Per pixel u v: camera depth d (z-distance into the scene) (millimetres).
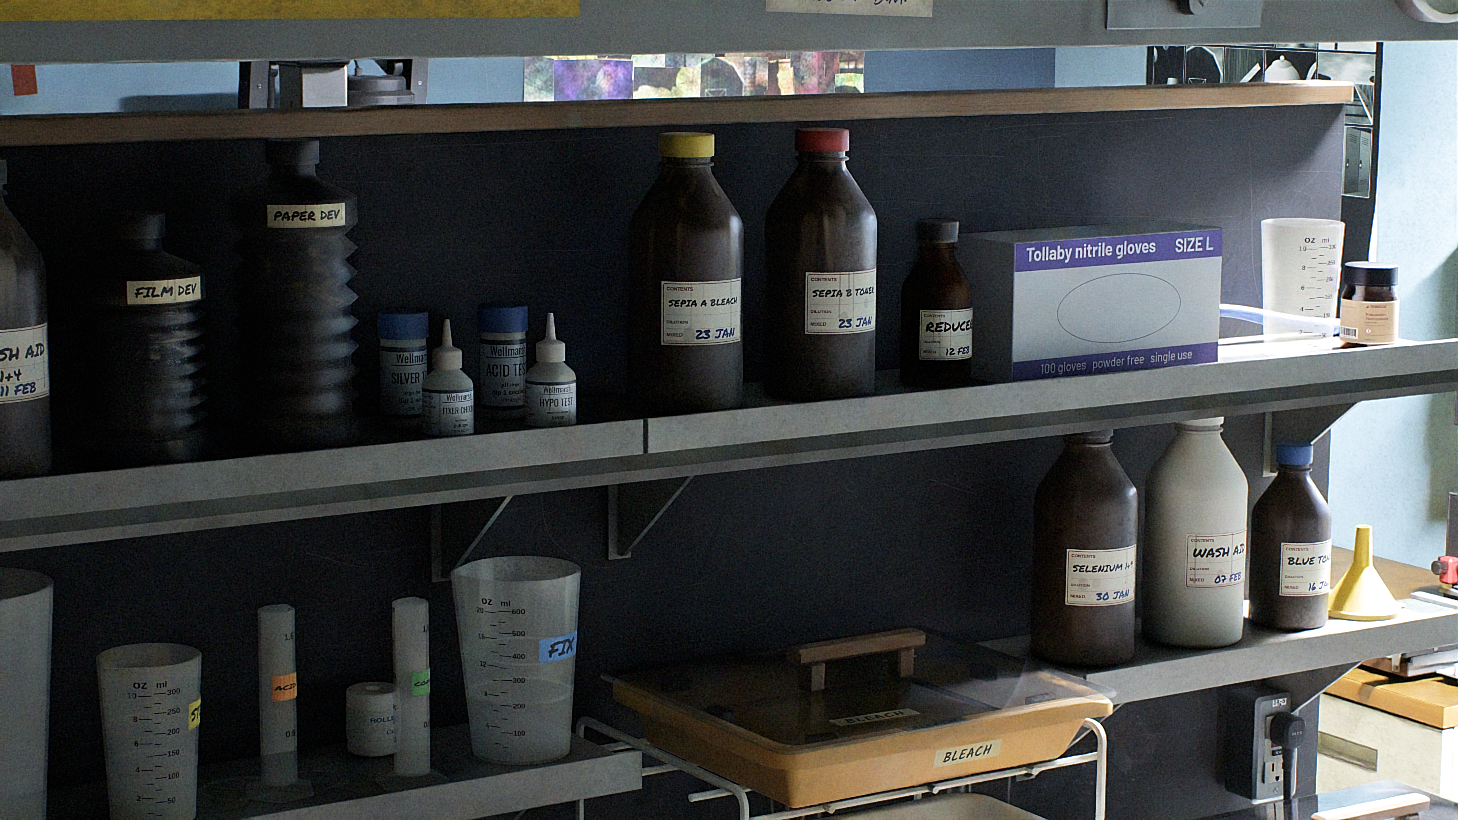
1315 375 2522
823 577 2485
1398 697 4044
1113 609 2488
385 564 2249
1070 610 2486
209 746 2188
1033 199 2552
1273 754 2751
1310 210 2739
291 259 2023
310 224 2017
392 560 2252
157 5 1558
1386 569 4851
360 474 2023
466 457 2068
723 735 2190
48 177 2055
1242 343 2667
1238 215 2689
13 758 2104
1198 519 2542
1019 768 2293
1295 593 2628
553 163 2279
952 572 2562
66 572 2105
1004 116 2520
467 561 2289
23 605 2091
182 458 1997
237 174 2134
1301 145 2720
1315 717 2842
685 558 2403
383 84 4332
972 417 2318
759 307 2407
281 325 2030
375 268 2207
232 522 232
